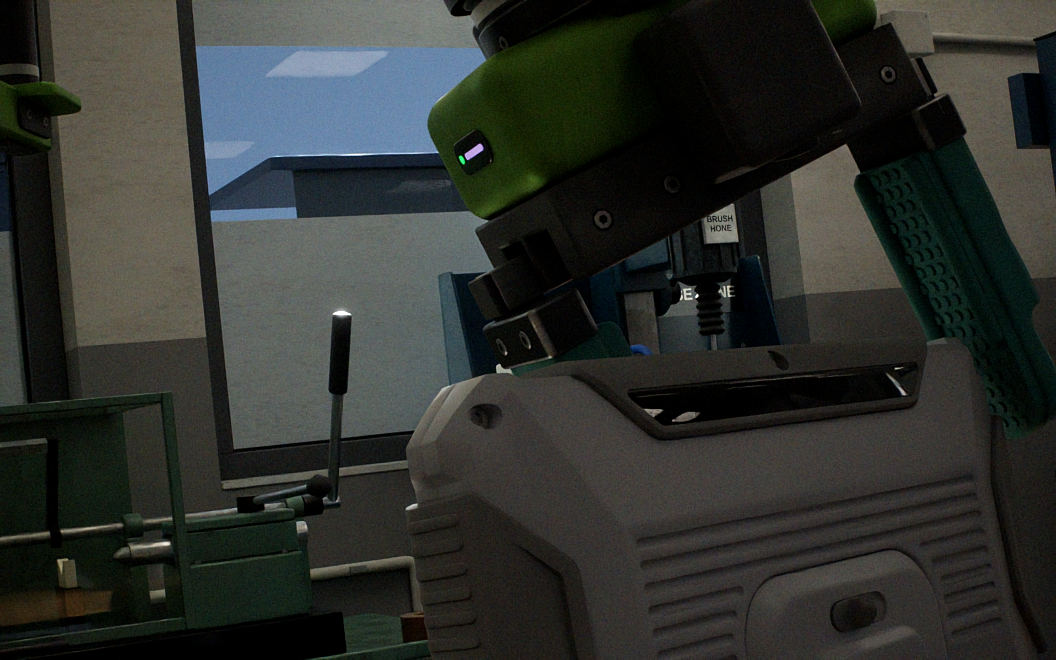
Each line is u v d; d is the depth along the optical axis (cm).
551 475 27.0
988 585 34.1
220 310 257.8
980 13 324.1
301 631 202.1
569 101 32.0
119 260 238.1
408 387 272.0
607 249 32.0
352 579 251.2
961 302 37.3
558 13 32.6
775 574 29.6
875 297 304.5
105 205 237.8
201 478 241.3
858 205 304.4
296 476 248.0
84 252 235.7
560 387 27.7
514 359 34.2
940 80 317.1
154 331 239.8
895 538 32.2
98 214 237.2
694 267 237.9
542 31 33.0
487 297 34.1
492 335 34.6
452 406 27.1
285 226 264.1
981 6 324.4
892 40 34.9
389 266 272.1
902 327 307.0
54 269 243.3
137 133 240.9
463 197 35.6
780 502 30.0
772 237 304.2
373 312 270.1
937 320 38.4
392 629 224.0
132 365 237.8
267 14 265.5
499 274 34.0
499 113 31.9
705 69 30.8
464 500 26.2
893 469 32.6
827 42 31.8
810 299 297.2
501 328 34.0
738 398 30.2
